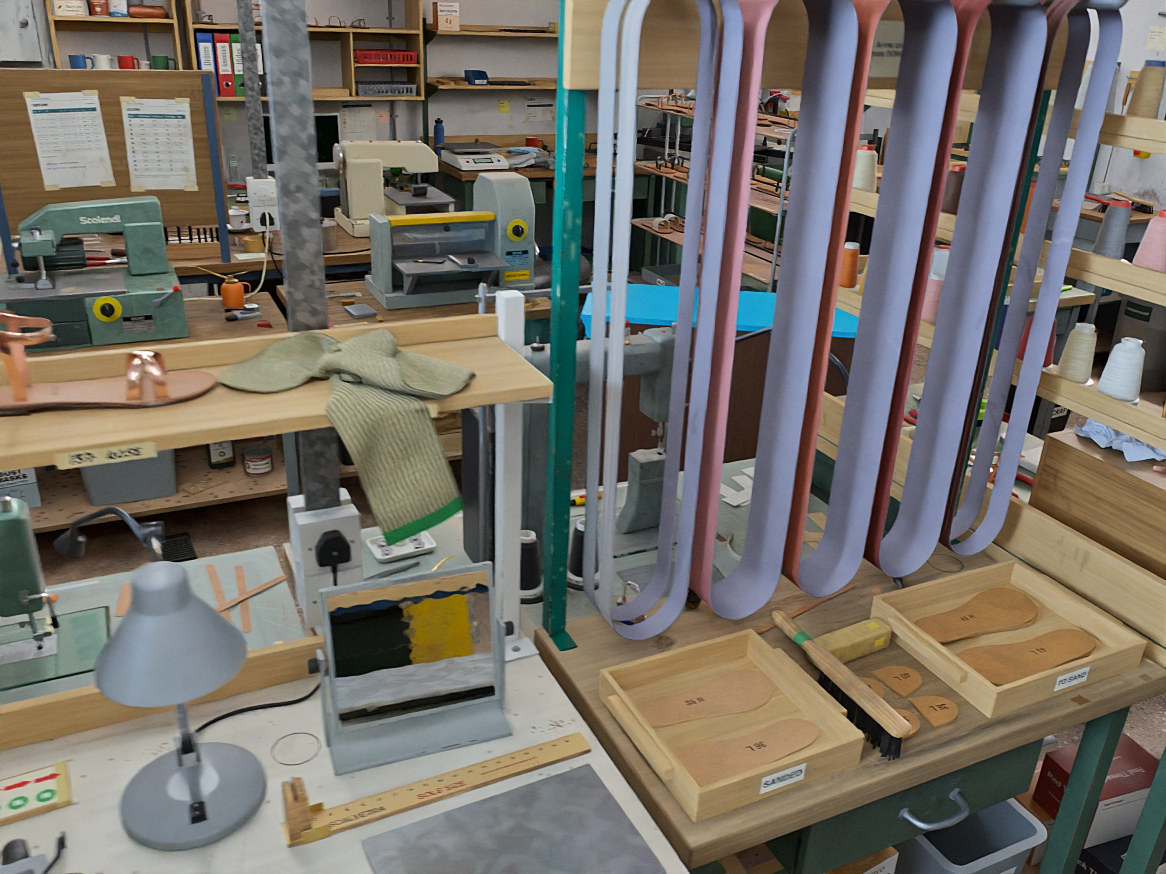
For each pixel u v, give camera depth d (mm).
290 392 1131
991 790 1539
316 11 5633
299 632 1779
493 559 1904
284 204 1244
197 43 5193
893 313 1490
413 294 3445
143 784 1216
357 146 3993
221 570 1955
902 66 1404
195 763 1245
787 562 1603
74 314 2972
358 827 1194
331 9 5663
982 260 1533
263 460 3533
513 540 1467
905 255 1451
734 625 1647
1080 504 1838
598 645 1581
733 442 3152
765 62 1336
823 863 1413
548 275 5278
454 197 6414
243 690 1405
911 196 1424
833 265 1390
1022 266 1667
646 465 2097
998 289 1549
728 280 1336
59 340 2979
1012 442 1738
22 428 1012
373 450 1104
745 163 1261
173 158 3401
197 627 929
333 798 1235
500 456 1411
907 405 2537
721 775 1313
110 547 3448
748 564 1636
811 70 1331
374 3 5749
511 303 1312
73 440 992
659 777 1319
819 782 1323
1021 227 1819
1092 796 1688
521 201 3505
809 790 1309
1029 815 1798
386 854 1126
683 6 1254
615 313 1288
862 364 1569
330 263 3766
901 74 1408
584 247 6662
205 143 3427
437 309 3461
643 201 6655
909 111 1404
